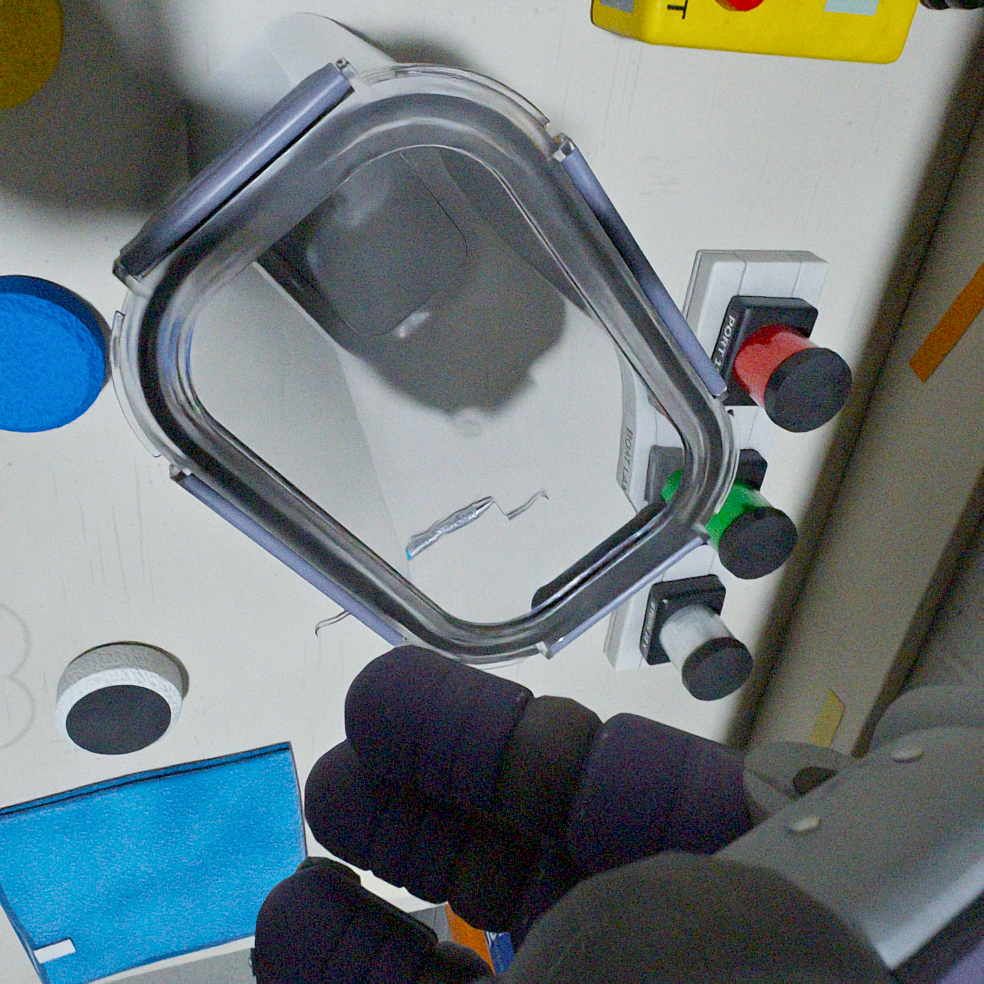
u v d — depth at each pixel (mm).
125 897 629
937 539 561
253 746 606
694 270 509
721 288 499
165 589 519
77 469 465
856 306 563
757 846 56
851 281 552
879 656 616
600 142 457
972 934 50
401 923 114
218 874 641
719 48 385
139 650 526
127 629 526
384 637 286
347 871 122
